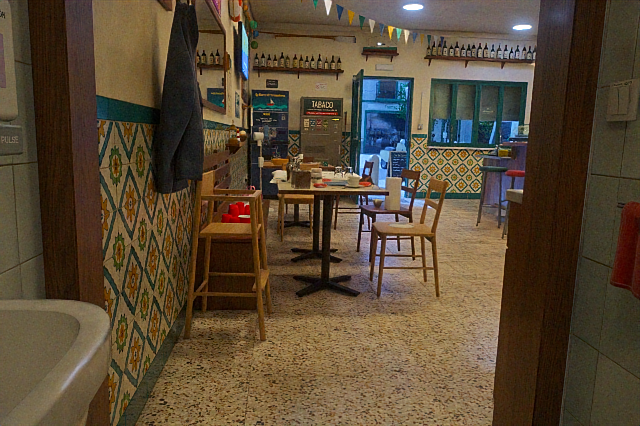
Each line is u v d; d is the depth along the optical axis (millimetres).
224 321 2799
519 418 1303
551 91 1172
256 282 2518
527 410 1262
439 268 4084
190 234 2880
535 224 1236
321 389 2075
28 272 1004
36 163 1031
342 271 3911
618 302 1049
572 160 1134
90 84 1135
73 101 1043
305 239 5085
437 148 8785
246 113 6753
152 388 2037
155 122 2025
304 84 8410
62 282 1077
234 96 5605
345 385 2115
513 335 1342
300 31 8268
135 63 1732
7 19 745
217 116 4074
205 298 2915
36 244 1037
